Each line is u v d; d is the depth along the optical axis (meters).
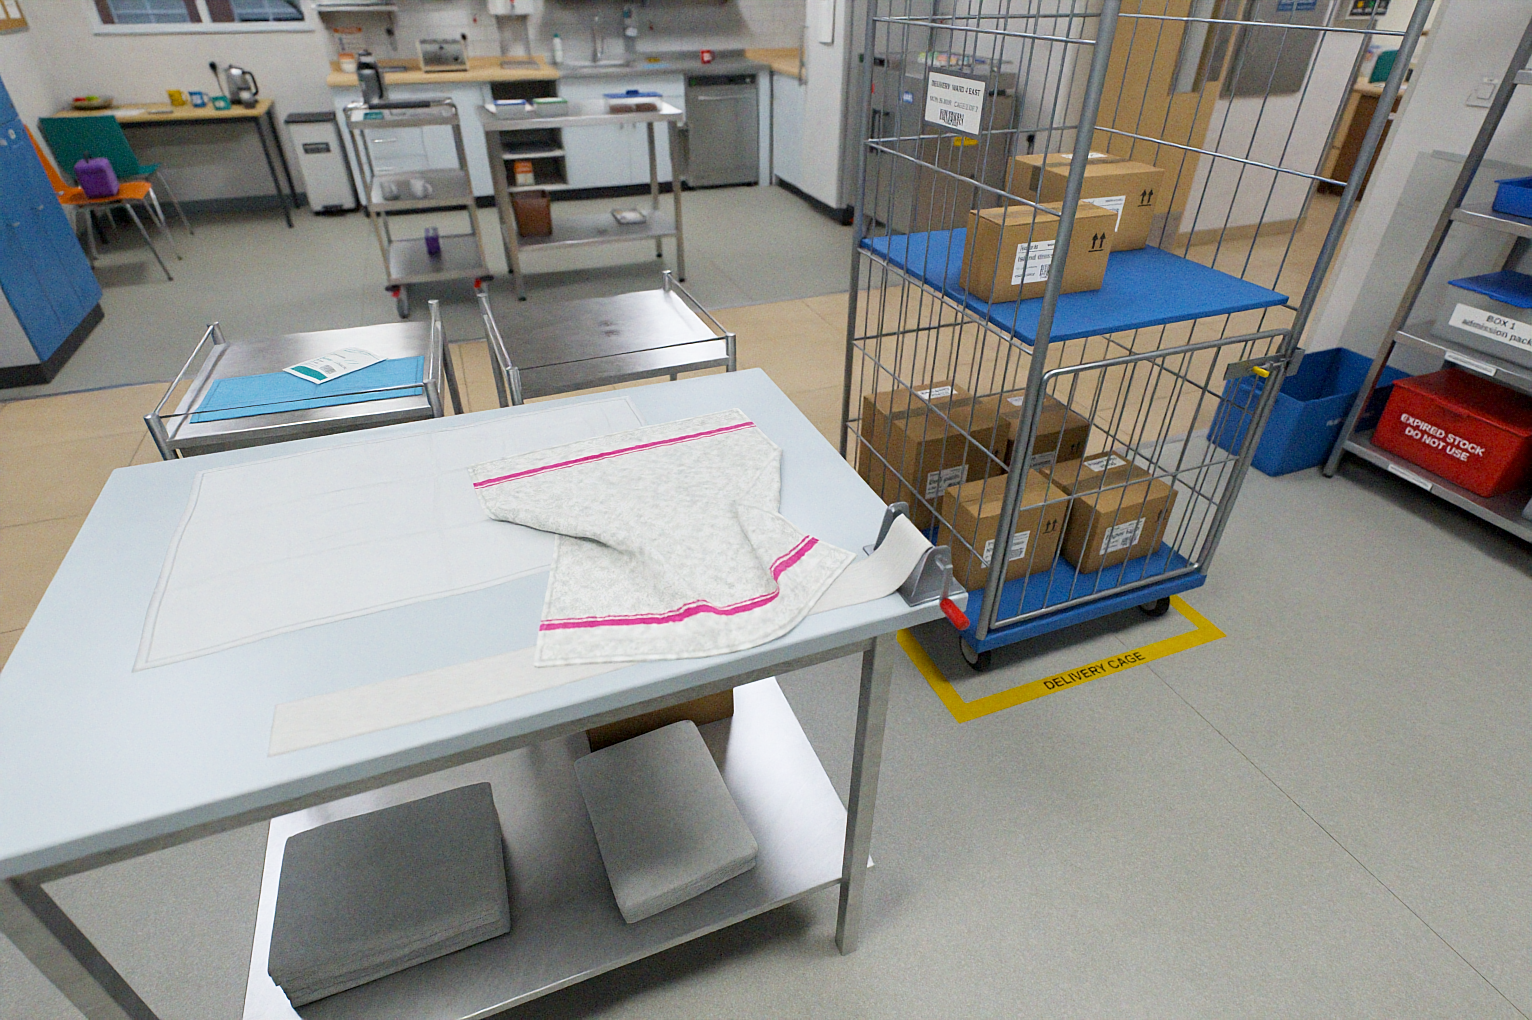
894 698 2.010
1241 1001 1.423
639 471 1.257
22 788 0.776
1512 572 2.439
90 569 1.057
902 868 1.631
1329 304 3.182
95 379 3.539
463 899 1.228
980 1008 1.412
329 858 1.286
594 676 0.900
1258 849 1.669
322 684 0.889
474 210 4.014
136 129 5.511
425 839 1.311
